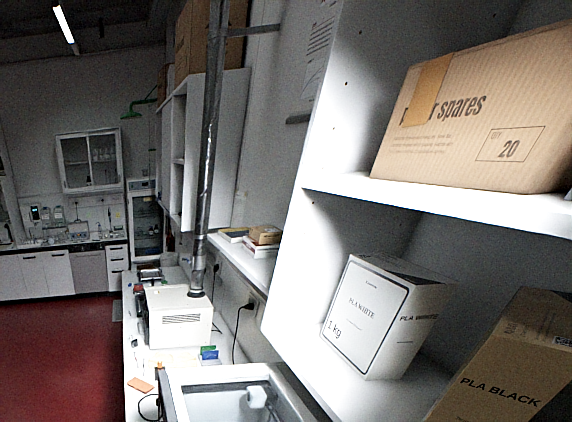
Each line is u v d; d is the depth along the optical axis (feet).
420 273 1.901
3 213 16.882
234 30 4.259
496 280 1.903
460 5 1.703
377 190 1.564
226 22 4.176
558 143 1.032
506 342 1.210
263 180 5.061
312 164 2.152
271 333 2.848
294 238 2.453
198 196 5.482
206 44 5.311
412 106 1.523
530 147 1.101
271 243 3.948
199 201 5.507
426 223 2.316
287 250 2.510
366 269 2.145
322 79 1.903
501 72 1.169
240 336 6.562
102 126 14.939
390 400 2.033
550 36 1.033
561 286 1.621
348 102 1.952
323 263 2.574
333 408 2.019
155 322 6.287
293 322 2.914
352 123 2.015
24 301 17.849
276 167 4.618
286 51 4.160
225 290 7.361
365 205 2.309
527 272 1.754
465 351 2.105
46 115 14.685
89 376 11.415
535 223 0.975
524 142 1.117
